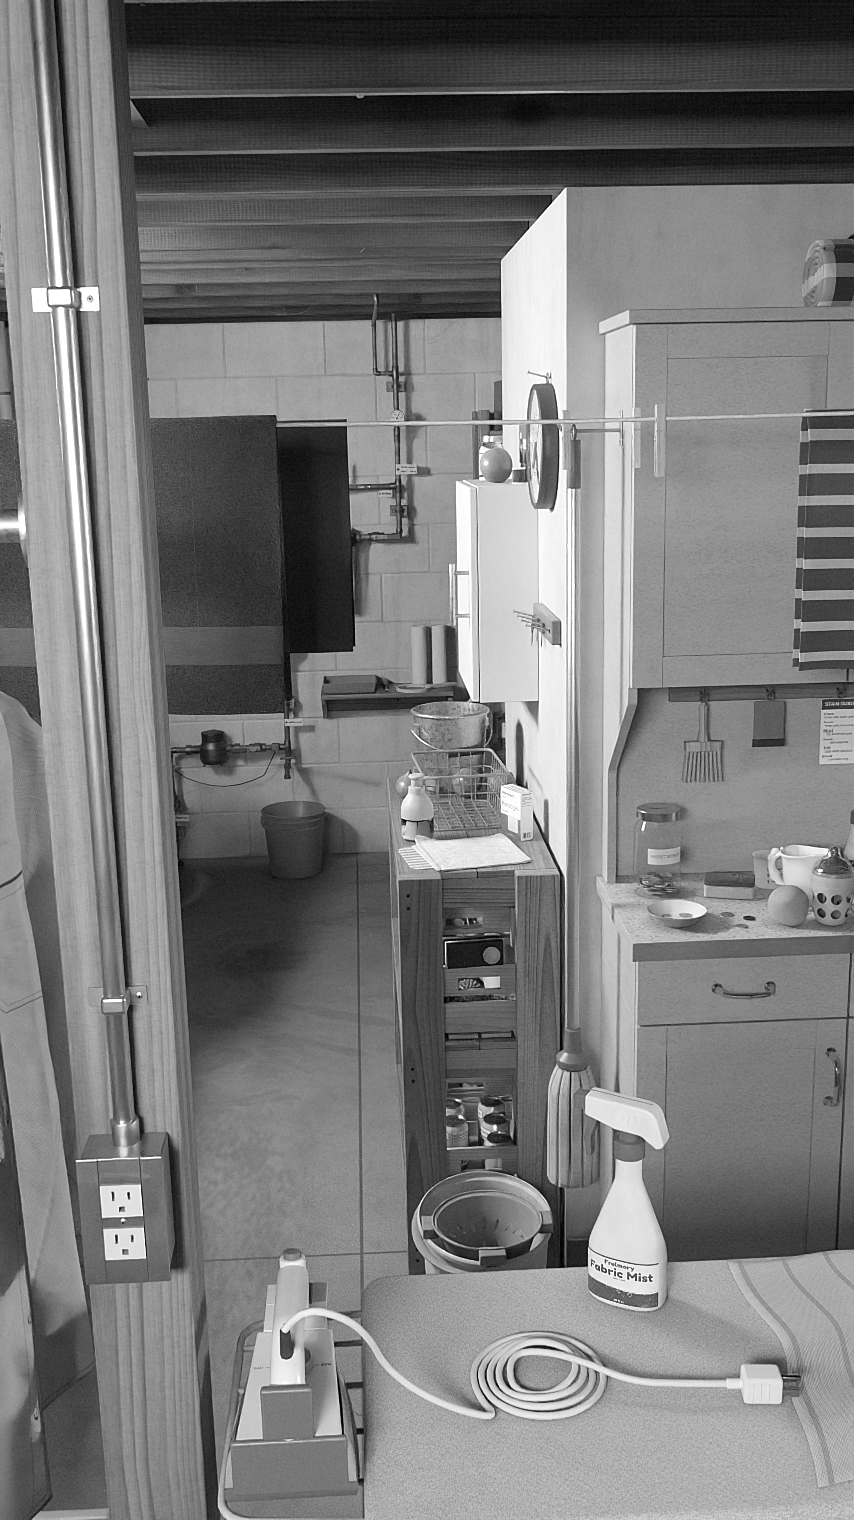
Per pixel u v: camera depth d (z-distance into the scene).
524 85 1.827
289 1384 1.221
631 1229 1.459
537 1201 2.913
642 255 2.640
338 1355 2.842
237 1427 1.306
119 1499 1.294
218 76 1.803
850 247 2.544
